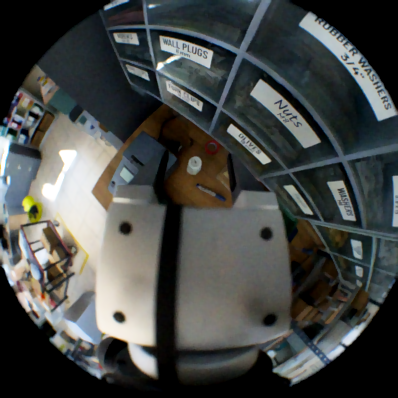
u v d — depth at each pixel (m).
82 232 1.327
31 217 0.914
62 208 1.285
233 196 0.099
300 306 0.514
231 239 0.054
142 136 0.474
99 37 0.081
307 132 0.111
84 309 0.817
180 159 0.591
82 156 1.333
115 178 0.510
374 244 0.089
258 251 0.052
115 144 0.673
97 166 1.363
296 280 0.577
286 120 0.123
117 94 0.334
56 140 1.250
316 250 0.671
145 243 0.050
